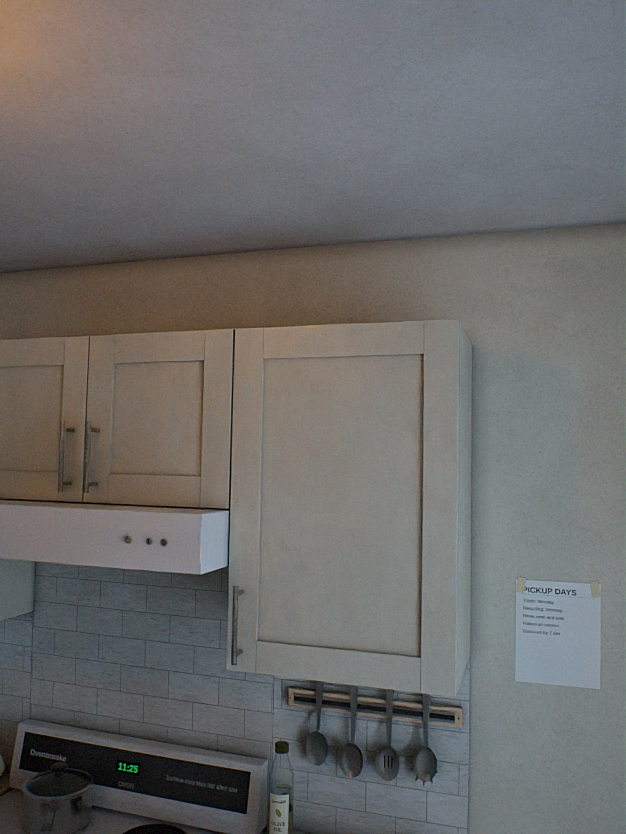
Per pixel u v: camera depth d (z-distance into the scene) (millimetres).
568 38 930
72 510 1523
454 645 1378
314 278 1869
